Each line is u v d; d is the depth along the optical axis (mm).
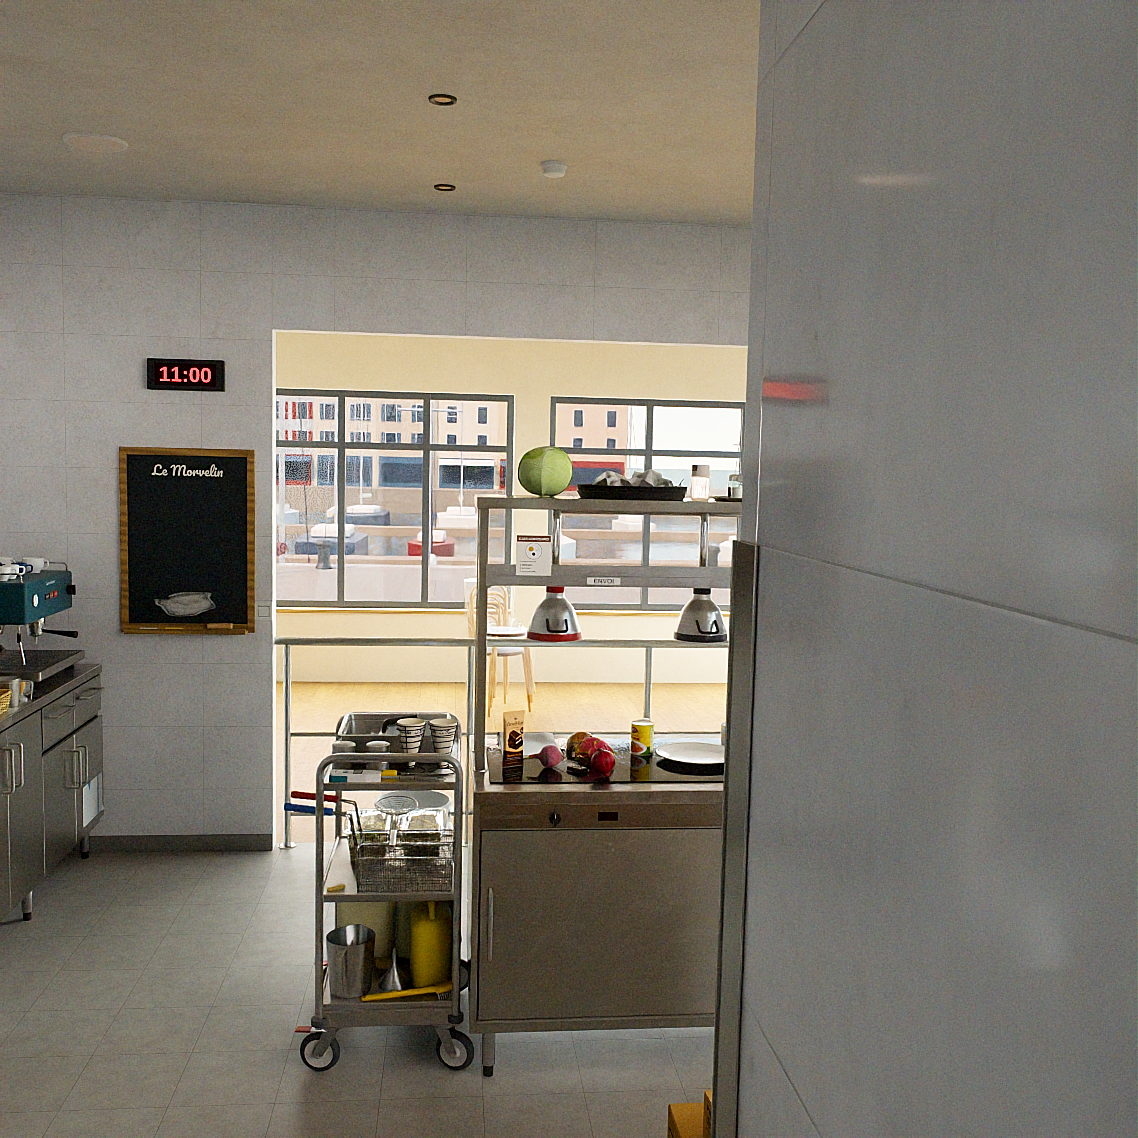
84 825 4931
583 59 3184
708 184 4537
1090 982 342
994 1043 401
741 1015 743
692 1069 3458
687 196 4743
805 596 621
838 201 577
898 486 494
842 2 575
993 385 409
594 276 5233
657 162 4230
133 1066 3402
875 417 522
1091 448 346
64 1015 3703
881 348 516
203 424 5116
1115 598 332
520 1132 3110
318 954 3312
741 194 4688
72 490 5084
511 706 8648
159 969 4053
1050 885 366
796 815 632
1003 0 405
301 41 3097
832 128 587
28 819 4273
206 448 5127
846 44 568
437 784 3325
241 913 4572
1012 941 390
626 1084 3365
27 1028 3614
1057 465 365
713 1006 3402
